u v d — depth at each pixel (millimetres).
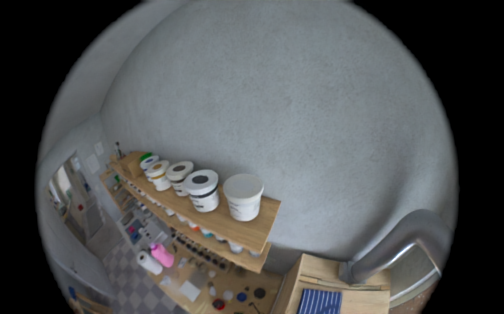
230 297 705
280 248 632
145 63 287
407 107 91
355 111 192
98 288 574
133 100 459
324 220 407
